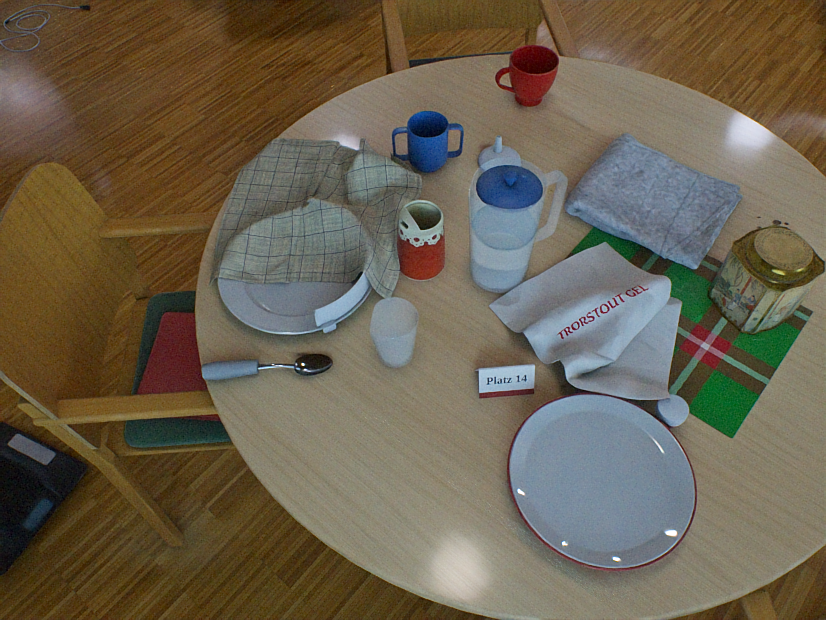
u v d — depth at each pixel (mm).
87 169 2447
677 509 954
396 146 1433
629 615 913
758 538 967
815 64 2718
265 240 1268
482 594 930
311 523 988
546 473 989
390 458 1042
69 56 2822
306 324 1156
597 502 964
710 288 1201
